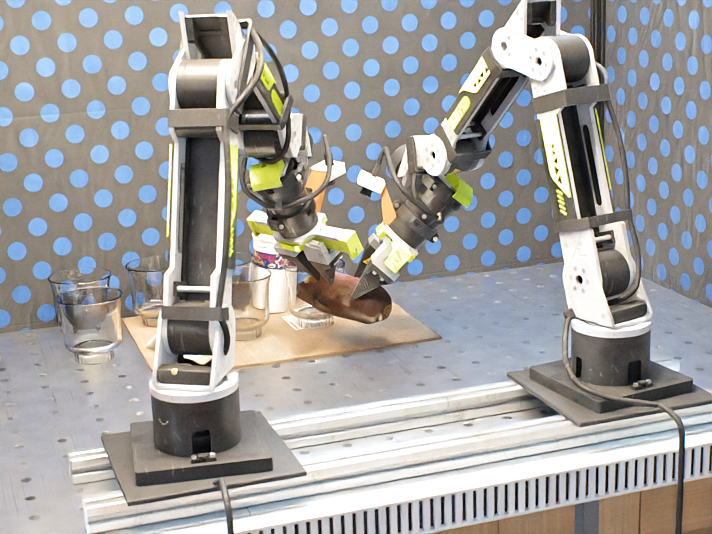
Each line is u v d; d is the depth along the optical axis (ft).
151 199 6.321
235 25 4.349
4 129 5.997
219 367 4.215
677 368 5.175
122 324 6.306
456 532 8.816
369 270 5.435
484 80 5.026
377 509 4.214
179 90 4.274
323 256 5.355
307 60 6.429
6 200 6.078
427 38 6.623
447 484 4.339
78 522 4.118
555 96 4.718
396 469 4.356
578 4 6.876
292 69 6.413
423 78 6.668
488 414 4.916
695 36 6.100
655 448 4.578
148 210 6.328
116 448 4.421
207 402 4.166
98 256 6.296
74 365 5.700
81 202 6.204
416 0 6.553
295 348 5.794
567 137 4.884
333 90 6.513
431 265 6.940
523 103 6.902
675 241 6.481
